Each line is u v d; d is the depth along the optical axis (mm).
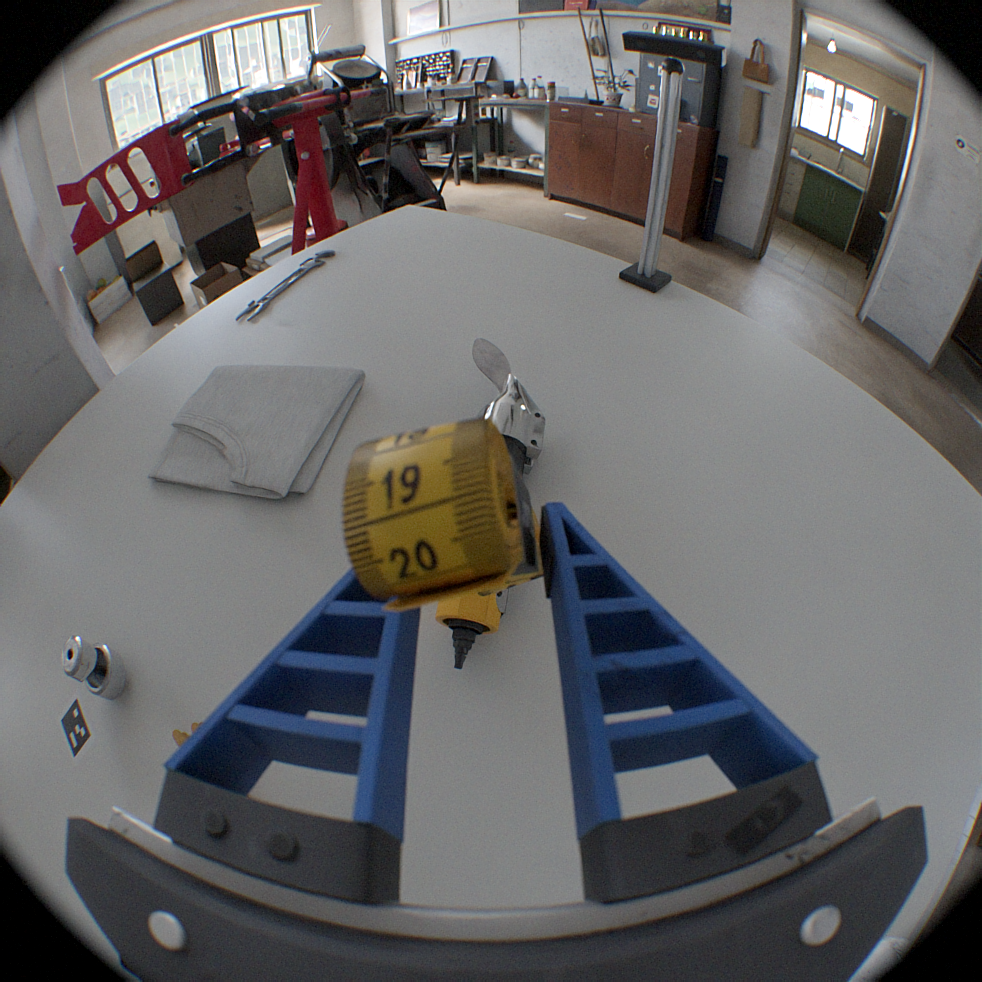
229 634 268
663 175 407
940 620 236
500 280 546
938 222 1098
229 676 249
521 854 187
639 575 296
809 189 2860
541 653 266
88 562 296
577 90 2381
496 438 71
